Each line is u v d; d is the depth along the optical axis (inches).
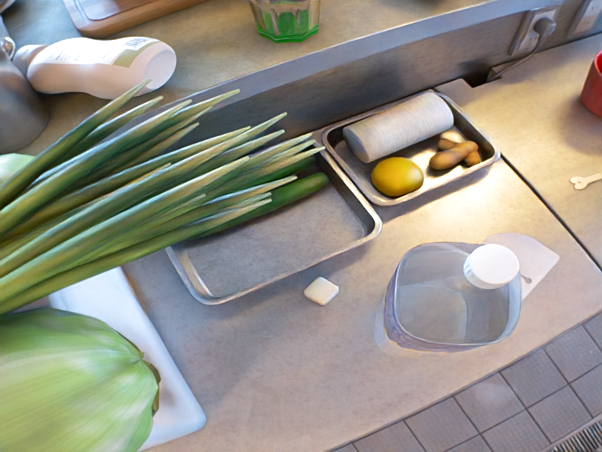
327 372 22.01
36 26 22.42
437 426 48.43
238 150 12.59
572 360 50.32
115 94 17.44
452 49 25.57
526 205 25.03
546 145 26.56
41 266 9.79
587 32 29.33
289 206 25.66
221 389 21.89
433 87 28.89
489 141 25.38
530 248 23.91
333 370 22.04
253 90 20.84
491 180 25.76
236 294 22.31
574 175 25.65
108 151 11.02
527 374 50.11
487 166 26.14
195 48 20.63
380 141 24.52
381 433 48.51
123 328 18.42
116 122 12.61
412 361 22.00
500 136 26.94
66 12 22.69
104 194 11.63
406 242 24.52
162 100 19.41
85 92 18.18
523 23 25.44
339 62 21.48
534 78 28.75
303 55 20.05
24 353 10.44
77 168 10.89
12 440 9.58
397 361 22.05
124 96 11.45
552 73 28.91
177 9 21.73
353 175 24.87
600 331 51.45
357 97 26.43
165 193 9.73
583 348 50.79
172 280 24.30
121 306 20.03
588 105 27.13
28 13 23.06
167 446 20.79
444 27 21.99
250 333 22.98
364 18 20.94
